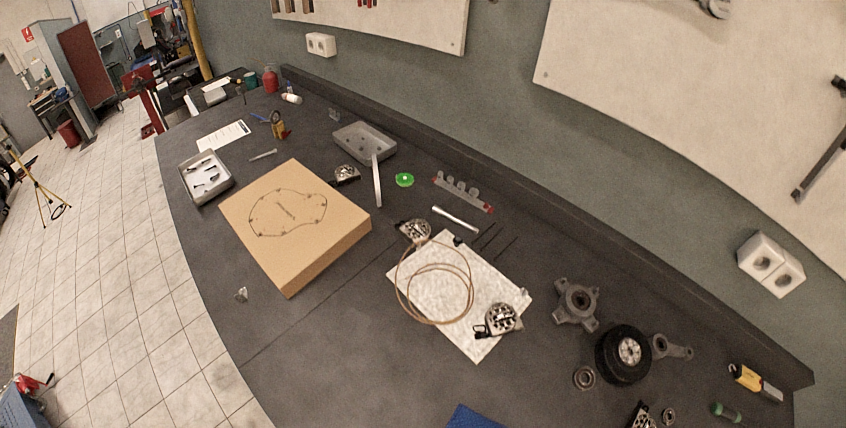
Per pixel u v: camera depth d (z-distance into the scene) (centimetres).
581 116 52.3
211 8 183.3
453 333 48.4
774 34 17.4
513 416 37.9
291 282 50.3
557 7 40.8
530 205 69.5
